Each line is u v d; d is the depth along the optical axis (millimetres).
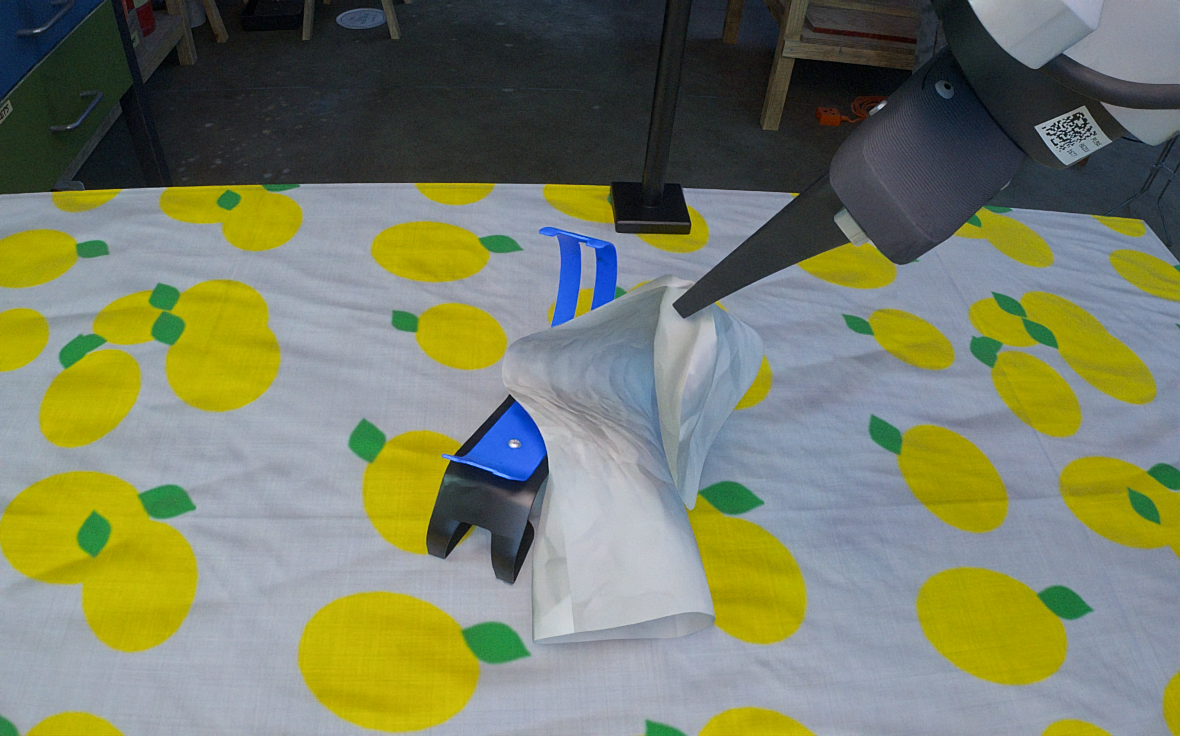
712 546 442
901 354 567
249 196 630
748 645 402
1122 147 2473
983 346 582
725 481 474
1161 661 408
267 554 411
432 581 411
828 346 565
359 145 1984
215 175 1851
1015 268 659
